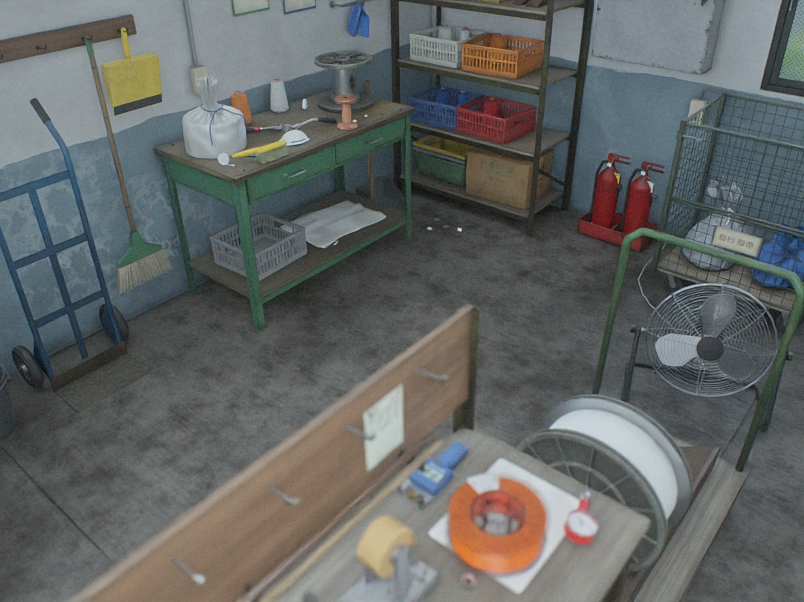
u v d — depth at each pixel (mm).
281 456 1107
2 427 2718
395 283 3693
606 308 3465
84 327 3261
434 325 3363
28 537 2336
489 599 1250
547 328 3328
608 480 1799
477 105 4409
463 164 4317
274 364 3124
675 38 3403
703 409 2830
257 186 3017
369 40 4089
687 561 2009
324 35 3805
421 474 1474
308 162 3208
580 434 1802
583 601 1242
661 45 3462
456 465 1527
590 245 4016
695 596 2117
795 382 2961
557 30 3948
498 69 3836
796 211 3524
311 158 3215
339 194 4229
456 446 1540
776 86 3356
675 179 3267
